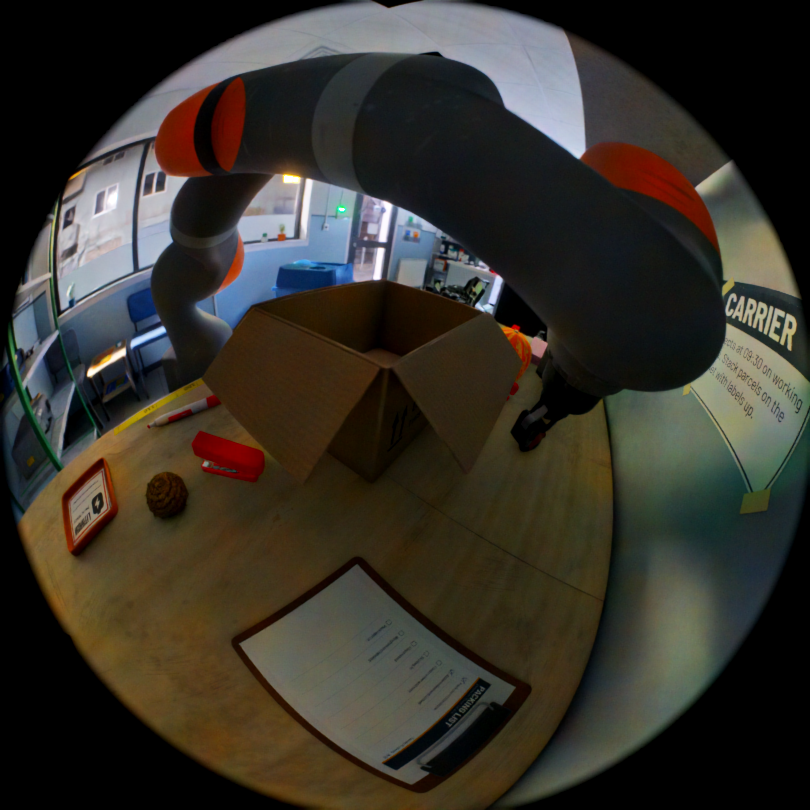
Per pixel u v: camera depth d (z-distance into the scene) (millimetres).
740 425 91
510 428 434
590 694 86
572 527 284
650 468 267
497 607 198
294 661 126
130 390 1346
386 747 69
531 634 172
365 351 543
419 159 80
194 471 245
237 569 180
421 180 90
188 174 92
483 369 298
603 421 530
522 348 514
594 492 340
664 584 119
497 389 303
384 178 105
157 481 183
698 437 170
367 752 62
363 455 277
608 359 98
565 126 974
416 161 82
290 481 277
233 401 215
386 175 101
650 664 57
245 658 112
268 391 211
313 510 256
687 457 183
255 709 73
